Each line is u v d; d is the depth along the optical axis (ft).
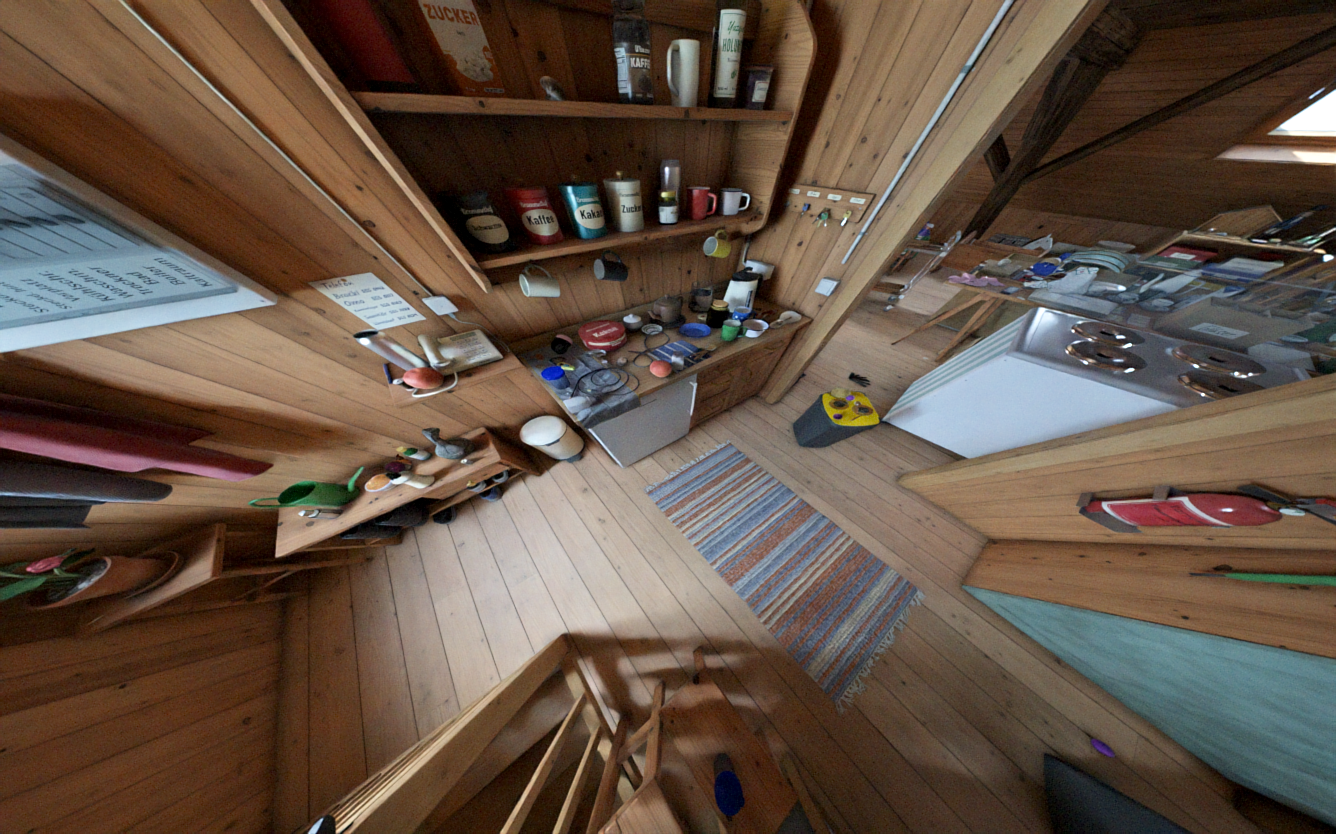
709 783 2.313
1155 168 8.811
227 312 1.767
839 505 4.761
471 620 3.609
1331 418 1.758
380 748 2.867
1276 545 2.292
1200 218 9.743
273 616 3.545
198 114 1.330
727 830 2.160
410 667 3.293
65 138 1.219
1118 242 10.326
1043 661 3.394
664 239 3.297
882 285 9.651
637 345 3.580
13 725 2.033
